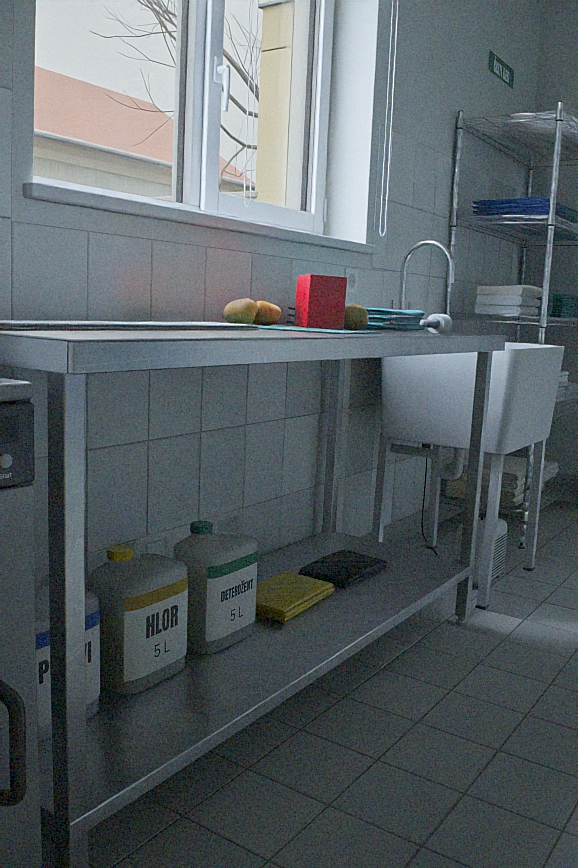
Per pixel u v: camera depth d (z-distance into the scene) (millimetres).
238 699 1493
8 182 1523
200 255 2019
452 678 2051
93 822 1141
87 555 1828
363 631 1842
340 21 2679
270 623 1865
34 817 1004
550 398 2778
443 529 3489
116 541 1901
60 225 1646
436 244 2771
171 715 1421
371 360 2858
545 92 3965
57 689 1080
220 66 2179
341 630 1843
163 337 1103
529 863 1345
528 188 4006
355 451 2846
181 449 2056
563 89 3912
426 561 2388
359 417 2838
